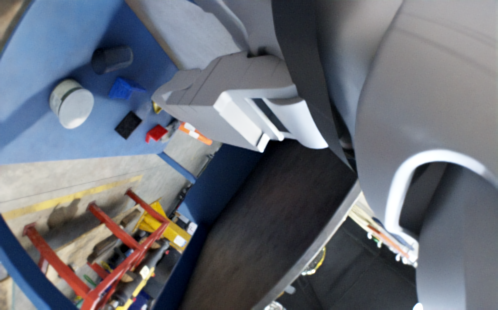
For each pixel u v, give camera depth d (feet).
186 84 0.261
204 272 1.355
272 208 1.059
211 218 2.967
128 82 1.929
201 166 25.708
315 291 15.210
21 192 2.251
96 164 4.301
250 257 0.851
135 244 4.964
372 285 10.516
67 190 3.619
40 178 2.627
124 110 2.394
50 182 2.946
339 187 0.595
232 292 0.732
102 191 5.339
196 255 2.059
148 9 1.525
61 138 1.580
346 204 0.530
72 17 0.970
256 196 1.597
